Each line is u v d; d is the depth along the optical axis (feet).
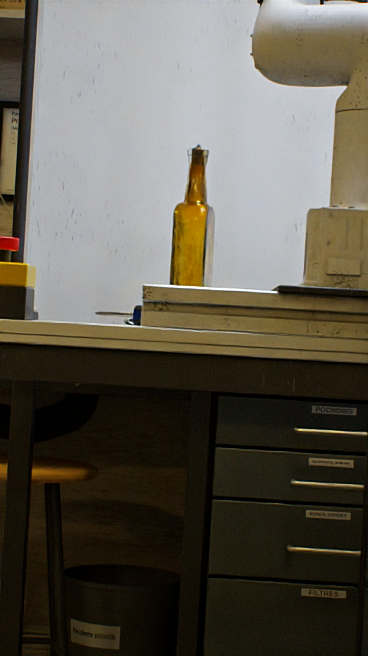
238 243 7.565
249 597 9.251
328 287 4.445
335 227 4.480
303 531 9.239
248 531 9.253
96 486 11.668
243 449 9.259
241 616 9.253
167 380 4.489
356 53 4.633
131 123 7.597
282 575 9.244
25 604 11.687
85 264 7.615
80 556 11.671
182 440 11.643
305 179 7.566
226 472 9.260
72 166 7.608
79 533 11.672
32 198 7.560
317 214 4.553
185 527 9.276
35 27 6.609
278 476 9.247
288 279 7.575
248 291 4.492
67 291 7.612
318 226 4.549
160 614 10.476
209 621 9.261
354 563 9.226
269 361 4.484
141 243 7.579
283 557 9.244
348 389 4.480
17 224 6.595
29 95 6.600
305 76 4.763
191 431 9.277
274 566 9.246
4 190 11.703
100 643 10.385
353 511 9.227
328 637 9.230
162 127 7.579
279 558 9.245
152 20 7.592
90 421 11.673
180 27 7.580
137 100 7.595
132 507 11.656
